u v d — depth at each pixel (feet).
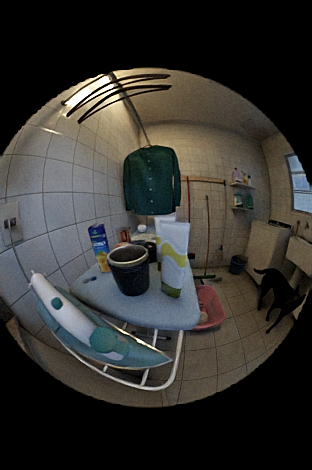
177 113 1.935
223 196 3.627
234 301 2.339
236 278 3.471
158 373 0.704
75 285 0.707
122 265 0.543
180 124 2.650
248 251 3.587
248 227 3.631
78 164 0.966
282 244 1.402
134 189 2.375
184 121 2.446
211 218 4.152
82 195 1.220
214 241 4.458
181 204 4.314
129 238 1.525
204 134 2.593
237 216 3.695
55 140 0.388
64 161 0.705
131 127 2.392
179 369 0.740
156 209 2.462
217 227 4.201
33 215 0.494
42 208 0.600
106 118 1.006
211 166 3.276
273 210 2.380
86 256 1.375
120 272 0.550
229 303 2.367
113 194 2.125
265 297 1.539
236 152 2.414
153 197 2.349
